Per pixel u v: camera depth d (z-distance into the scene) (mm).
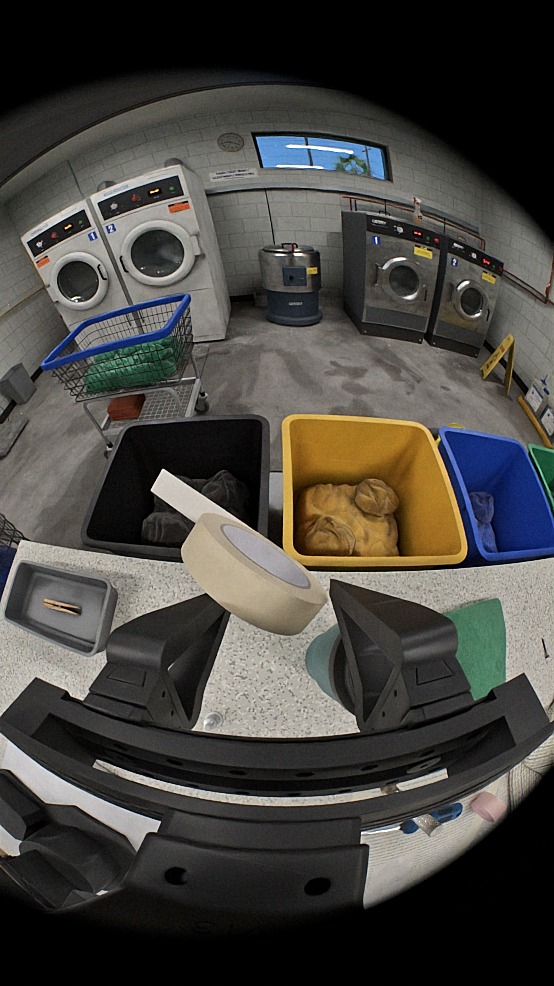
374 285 1558
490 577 228
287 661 270
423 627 51
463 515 439
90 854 103
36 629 332
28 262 2332
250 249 2286
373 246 1236
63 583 384
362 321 1947
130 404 1519
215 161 1224
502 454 483
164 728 52
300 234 1950
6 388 2562
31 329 2859
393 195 986
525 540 395
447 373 1608
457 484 451
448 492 441
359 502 675
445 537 443
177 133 846
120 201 1143
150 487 910
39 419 2462
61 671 312
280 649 280
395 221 917
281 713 238
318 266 1759
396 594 272
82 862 83
